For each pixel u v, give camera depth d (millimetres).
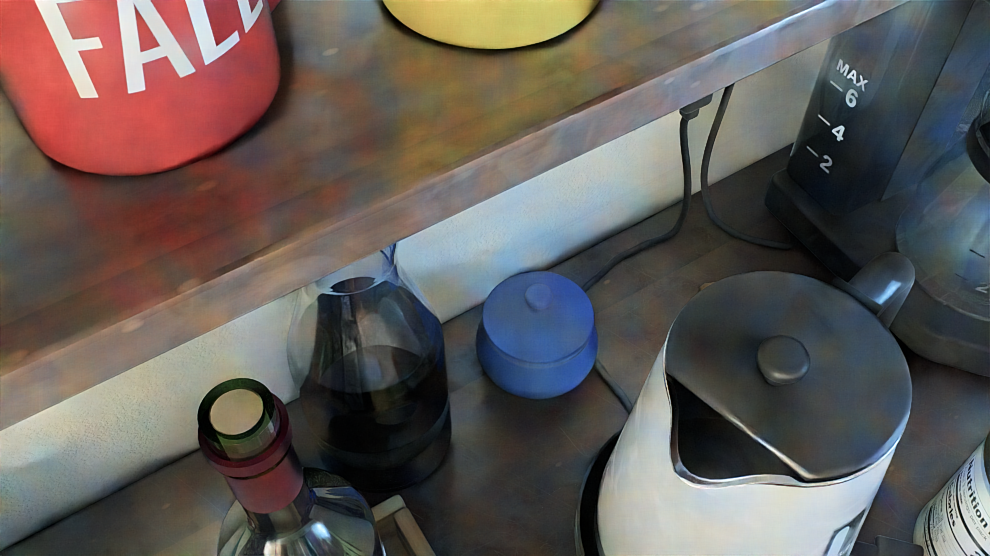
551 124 290
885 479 647
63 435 582
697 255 770
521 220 703
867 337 455
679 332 460
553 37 311
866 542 619
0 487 582
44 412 559
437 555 615
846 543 484
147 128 259
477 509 635
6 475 578
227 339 607
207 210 268
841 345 450
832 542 468
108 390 577
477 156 282
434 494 642
